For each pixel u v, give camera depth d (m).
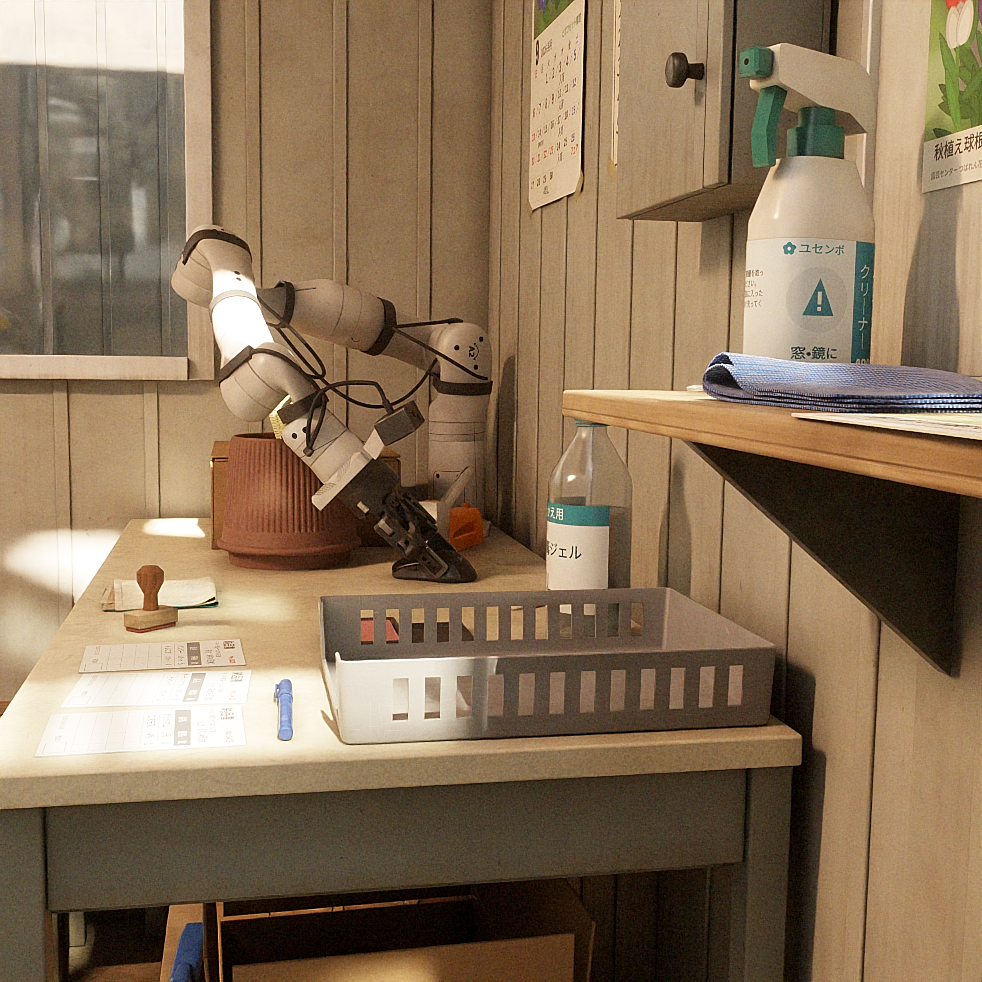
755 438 0.517
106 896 0.896
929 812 0.826
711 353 1.201
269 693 1.063
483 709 0.937
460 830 0.943
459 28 2.209
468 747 0.923
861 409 0.520
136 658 1.173
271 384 1.556
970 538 0.777
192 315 2.161
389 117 2.203
